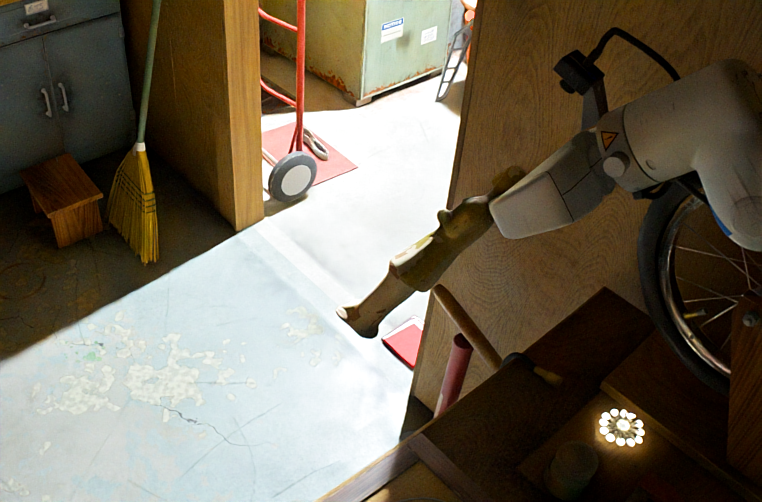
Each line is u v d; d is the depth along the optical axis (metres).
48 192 2.341
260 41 3.671
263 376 1.906
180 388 1.874
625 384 0.932
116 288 2.206
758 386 0.744
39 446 1.713
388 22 2.932
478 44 1.233
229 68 2.073
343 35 2.997
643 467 0.838
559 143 1.149
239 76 2.109
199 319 2.092
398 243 2.350
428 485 0.831
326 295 2.162
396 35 3.000
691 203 0.813
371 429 1.745
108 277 2.248
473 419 0.926
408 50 3.093
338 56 3.079
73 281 2.231
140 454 1.698
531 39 1.126
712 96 0.480
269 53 3.542
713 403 0.890
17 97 2.418
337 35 3.032
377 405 1.808
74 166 2.465
